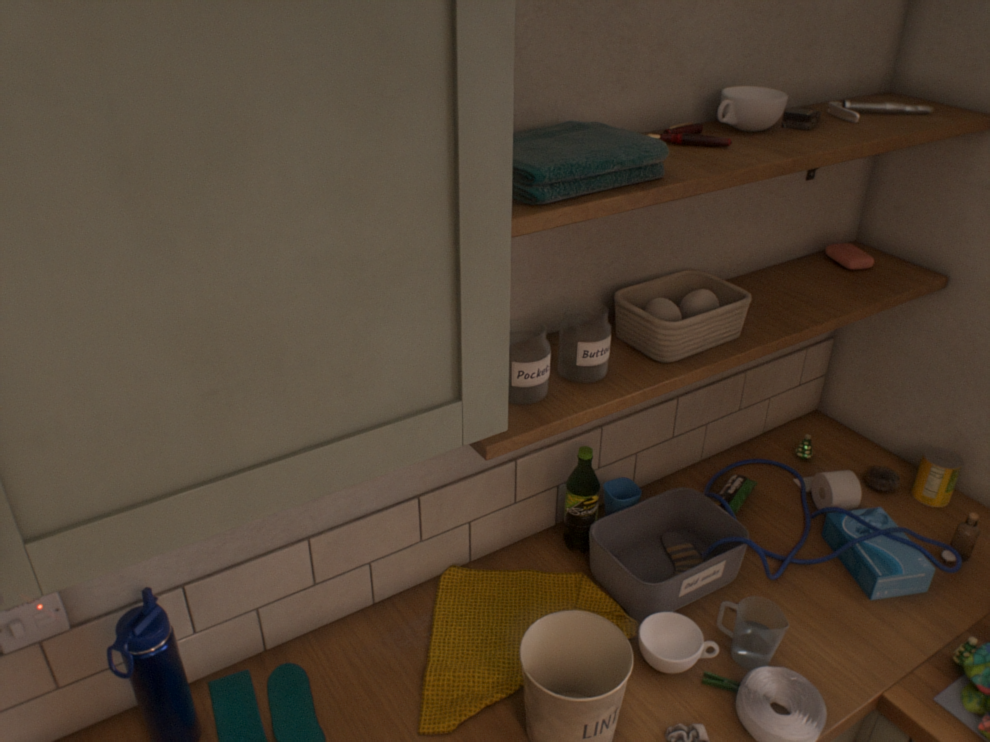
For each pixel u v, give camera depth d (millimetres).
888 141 1347
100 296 704
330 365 862
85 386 730
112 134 654
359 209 802
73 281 686
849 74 1576
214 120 692
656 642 1398
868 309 1540
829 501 1674
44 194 646
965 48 1516
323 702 1305
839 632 1434
